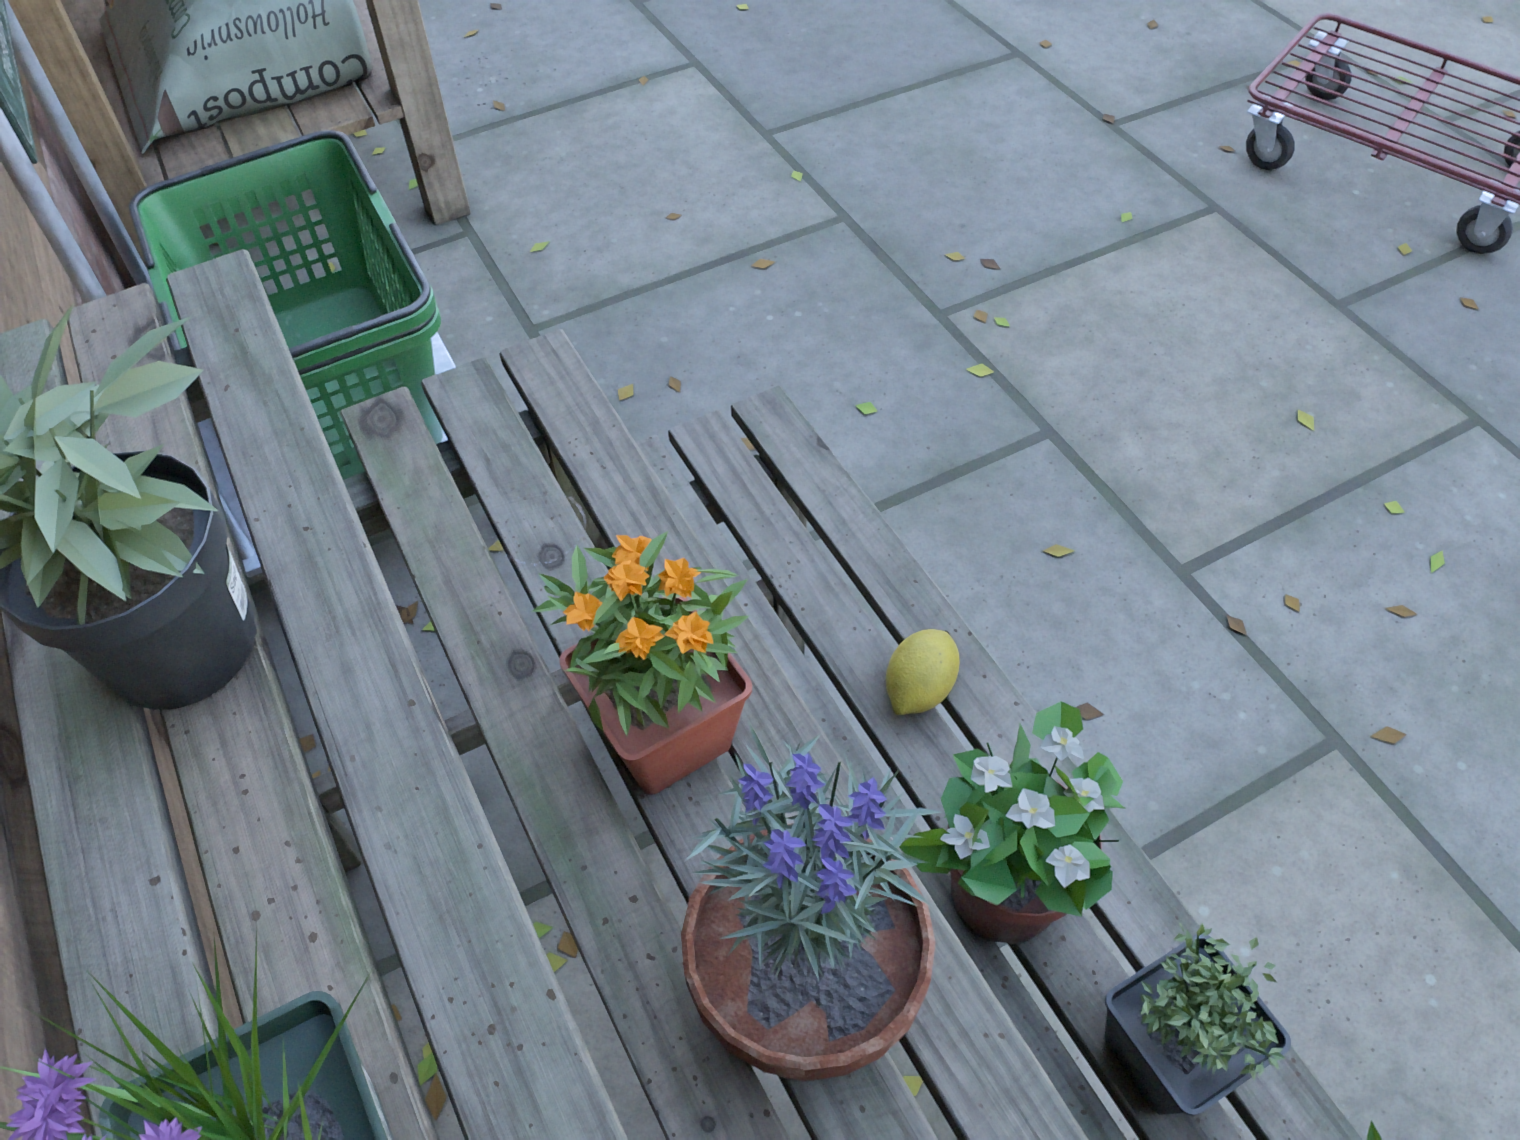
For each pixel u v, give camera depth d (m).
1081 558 1.607
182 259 1.562
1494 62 2.351
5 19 1.174
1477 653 1.499
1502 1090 1.179
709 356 1.862
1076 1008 0.862
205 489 0.580
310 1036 0.445
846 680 1.037
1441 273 1.950
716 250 2.019
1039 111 2.255
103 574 0.525
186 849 0.928
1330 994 1.246
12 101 1.017
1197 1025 0.729
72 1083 0.333
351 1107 0.429
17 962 0.547
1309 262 1.972
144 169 1.813
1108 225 2.039
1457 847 1.342
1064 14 2.476
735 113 2.270
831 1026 0.590
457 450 0.970
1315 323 1.879
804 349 1.867
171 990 0.527
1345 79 2.209
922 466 1.713
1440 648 1.505
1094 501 1.667
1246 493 1.669
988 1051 0.675
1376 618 1.536
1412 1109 1.173
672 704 0.740
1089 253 1.995
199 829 0.575
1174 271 1.962
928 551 1.621
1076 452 1.723
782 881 0.480
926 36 2.429
